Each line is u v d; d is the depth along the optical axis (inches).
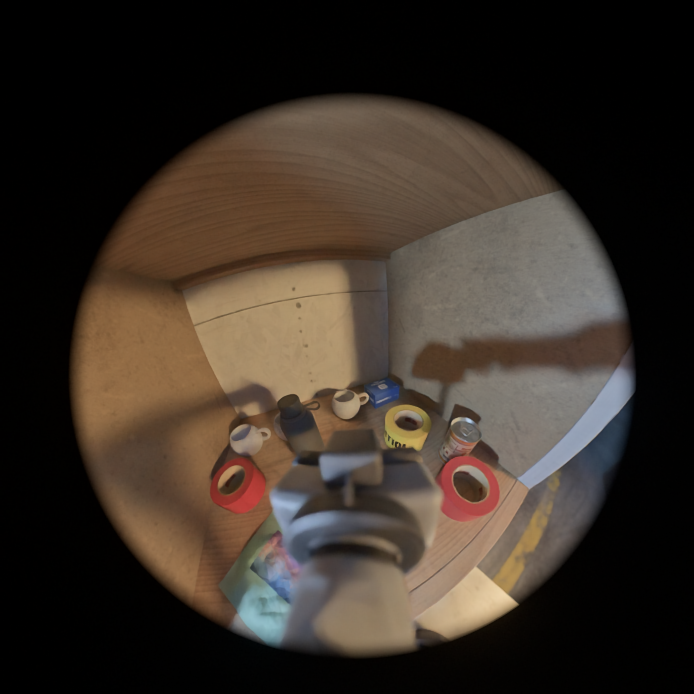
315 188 4.62
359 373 25.06
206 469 9.38
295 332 18.18
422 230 9.63
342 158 2.96
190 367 11.09
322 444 11.80
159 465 5.08
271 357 18.24
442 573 4.05
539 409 6.10
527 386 6.86
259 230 7.24
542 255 3.72
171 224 3.07
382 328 22.98
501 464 9.10
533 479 6.10
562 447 4.44
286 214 6.37
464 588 4.44
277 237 9.00
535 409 6.39
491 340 8.98
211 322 13.10
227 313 13.60
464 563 4.14
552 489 16.90
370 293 19.65
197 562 3.66
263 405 20.57
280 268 13.96
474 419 11.98
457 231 7.82
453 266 9.76
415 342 18.22
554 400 5.10
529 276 4.91
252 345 16.53
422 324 16.08
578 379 3.65
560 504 13.03
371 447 2.65
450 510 6.73
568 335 3.86
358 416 18.83
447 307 12.09
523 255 4.68
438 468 10.85
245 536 6.39
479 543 4.81
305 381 21.80
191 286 10.11
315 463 3.41
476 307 9.35
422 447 12.93
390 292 19.72
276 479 11.28
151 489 3.82
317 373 22.02
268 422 18.83
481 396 10.92
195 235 4.81
